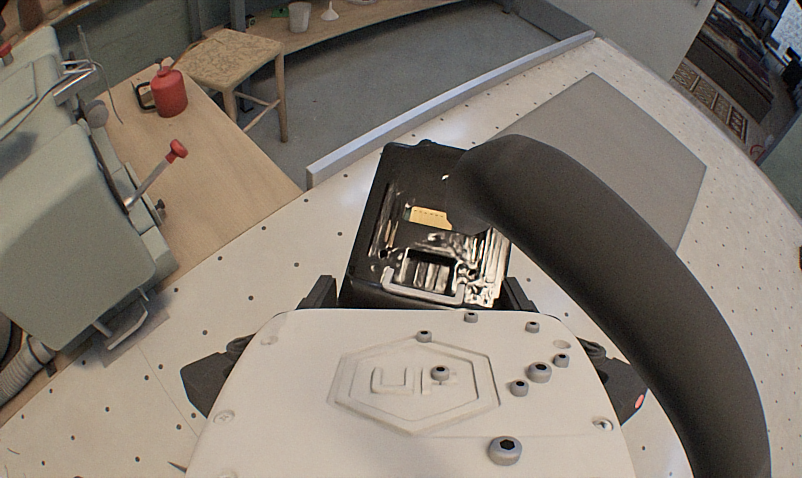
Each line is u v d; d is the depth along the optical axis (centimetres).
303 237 55.5
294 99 188.4
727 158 91.0
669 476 43.0
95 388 38.7
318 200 59.1
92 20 125.5
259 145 169.2
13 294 22.4
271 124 177.1
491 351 10.5
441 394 8.9
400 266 18.0
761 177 93.9
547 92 84.9
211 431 7.5
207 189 57.2
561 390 8.8
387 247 18.3
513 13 288.8
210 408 11.4
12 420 31.9
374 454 6.9
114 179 49.7
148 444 37.1
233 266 51.5
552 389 8.8
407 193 20.4
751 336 58.4
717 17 411.4
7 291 21.6
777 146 185.3
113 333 40.6
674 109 97.3
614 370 12.8
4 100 26.4
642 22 215.5
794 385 53.4
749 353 56.2
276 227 55.6
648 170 76.2
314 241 55.4
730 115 294.2
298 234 55.6
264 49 127.9
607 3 225.8
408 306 17.2
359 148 62.1
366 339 11.2
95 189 25.3
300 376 9.5
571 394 8.6
